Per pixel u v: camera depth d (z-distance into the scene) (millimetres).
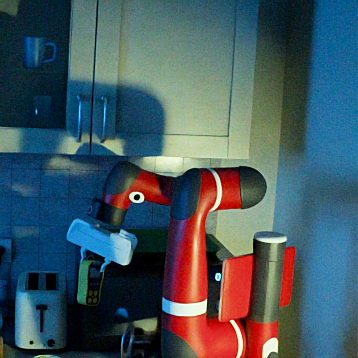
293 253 1870
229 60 2235
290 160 2542
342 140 2123
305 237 2386
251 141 2634
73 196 2524
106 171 2533
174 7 2173
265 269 1746
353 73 2055
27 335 2138
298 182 2462
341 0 2137
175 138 2233
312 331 2295
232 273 1729
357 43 2030
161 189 2071
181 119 2235
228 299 1735
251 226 2689
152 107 2211
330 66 2216
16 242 2509
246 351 1798
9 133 2128
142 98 2200
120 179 2009
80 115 2117
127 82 2182
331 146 2200
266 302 1758
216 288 2229
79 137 2134
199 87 2230
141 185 2037
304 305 2371
